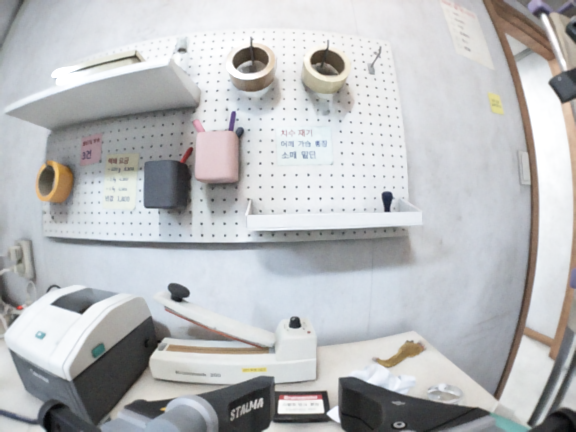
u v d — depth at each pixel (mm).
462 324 529
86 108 348
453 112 526
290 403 279
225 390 82
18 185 404
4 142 391
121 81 292
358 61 479
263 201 457
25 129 405
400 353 399
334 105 472
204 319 344
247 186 456
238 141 429
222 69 449
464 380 275
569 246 848
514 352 552
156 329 451
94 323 237
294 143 463
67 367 163
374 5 508
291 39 464
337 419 242
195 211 444
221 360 332
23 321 191
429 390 271
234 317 470
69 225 411
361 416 75
